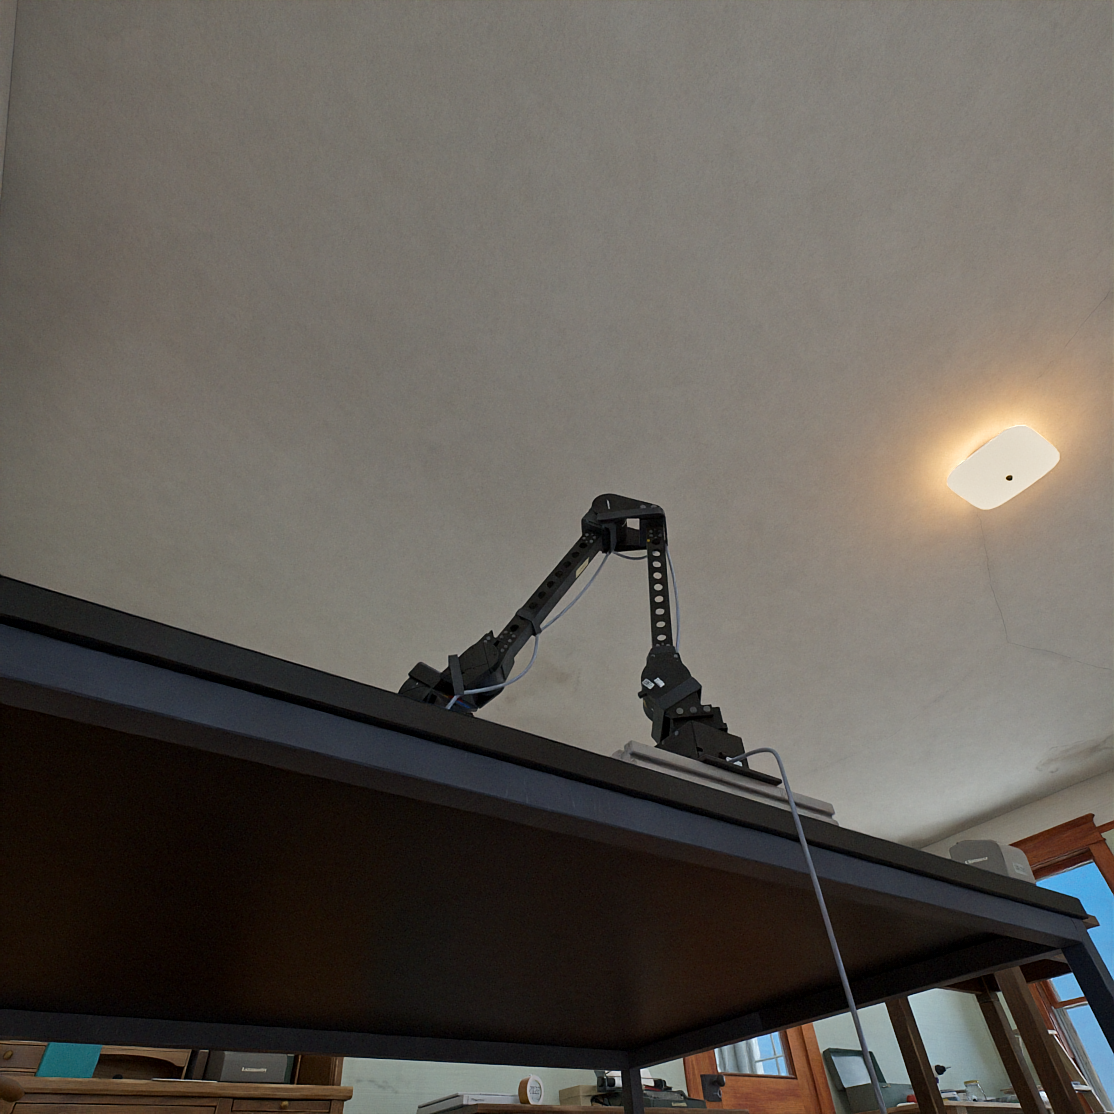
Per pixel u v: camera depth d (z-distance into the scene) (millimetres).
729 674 3878
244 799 700
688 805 765
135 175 1937
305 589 3200
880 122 1934
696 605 3426
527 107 1866
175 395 2442
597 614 3438
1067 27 1797
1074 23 1792
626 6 1721
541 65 1800
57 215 2001
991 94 1898
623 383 2498
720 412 2609
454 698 993
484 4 1705
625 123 1905
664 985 1343
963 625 3655
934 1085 1561
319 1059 2226
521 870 876
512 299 2251
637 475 2809
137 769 646
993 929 1034
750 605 3447
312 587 3193
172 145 1889
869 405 2619
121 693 506
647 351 2410
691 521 3010
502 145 1929
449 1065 2930
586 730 4241
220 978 1156
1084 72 1872
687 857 768
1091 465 2891
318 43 1744
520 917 1008
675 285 2244
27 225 2016
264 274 2153
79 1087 1712
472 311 2273
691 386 2521
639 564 3192
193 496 2773
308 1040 1448
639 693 973
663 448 2717
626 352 2409
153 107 1824
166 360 2344
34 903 874
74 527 2858
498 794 641
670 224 2105
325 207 2022
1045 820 5224
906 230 2153
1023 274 2275
